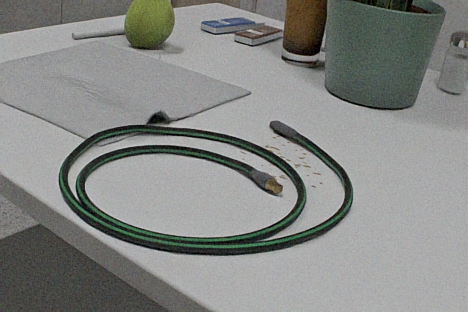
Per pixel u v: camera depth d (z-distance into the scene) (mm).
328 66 873
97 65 870
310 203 603
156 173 620
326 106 838
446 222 600
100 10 2431
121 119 713
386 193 639
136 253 499
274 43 1075
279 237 545
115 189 584
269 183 608
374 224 582
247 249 514
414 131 798
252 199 598
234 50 1012
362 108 848
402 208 615
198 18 1167
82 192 555
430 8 883
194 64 927
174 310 477
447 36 2017
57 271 938
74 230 532
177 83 841
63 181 568
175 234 530
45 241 982
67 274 938
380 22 795
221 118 760
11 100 727
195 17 1171
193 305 462
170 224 543
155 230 532
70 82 793
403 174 683
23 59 856
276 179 615
